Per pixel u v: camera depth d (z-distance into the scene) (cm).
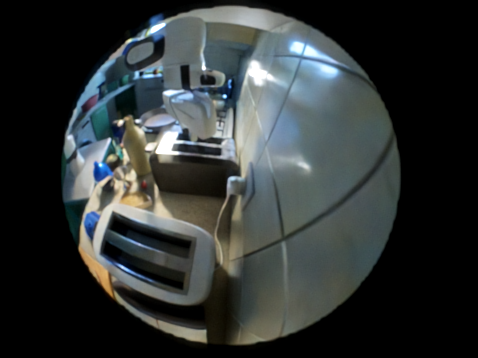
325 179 8.0
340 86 5.9
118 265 13.3
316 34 5.2
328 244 6.3
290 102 14.0
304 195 10.2
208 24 90.0
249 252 20.3
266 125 22.3
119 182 42.4
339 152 6.8
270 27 18.0
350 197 5.8
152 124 64.1
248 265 19.3
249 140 34.2
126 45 12.2
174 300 12.9
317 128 9.2
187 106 24.0
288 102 14.5
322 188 8.2
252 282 15.8
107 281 16.4
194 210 43.4
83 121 69.2
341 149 6.7
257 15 10.9
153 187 45.2
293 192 11.9
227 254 36.1
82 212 87.6
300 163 11.4
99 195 36.0
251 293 14.9
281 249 11.7
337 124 6.9
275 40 18.2
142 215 20.7
